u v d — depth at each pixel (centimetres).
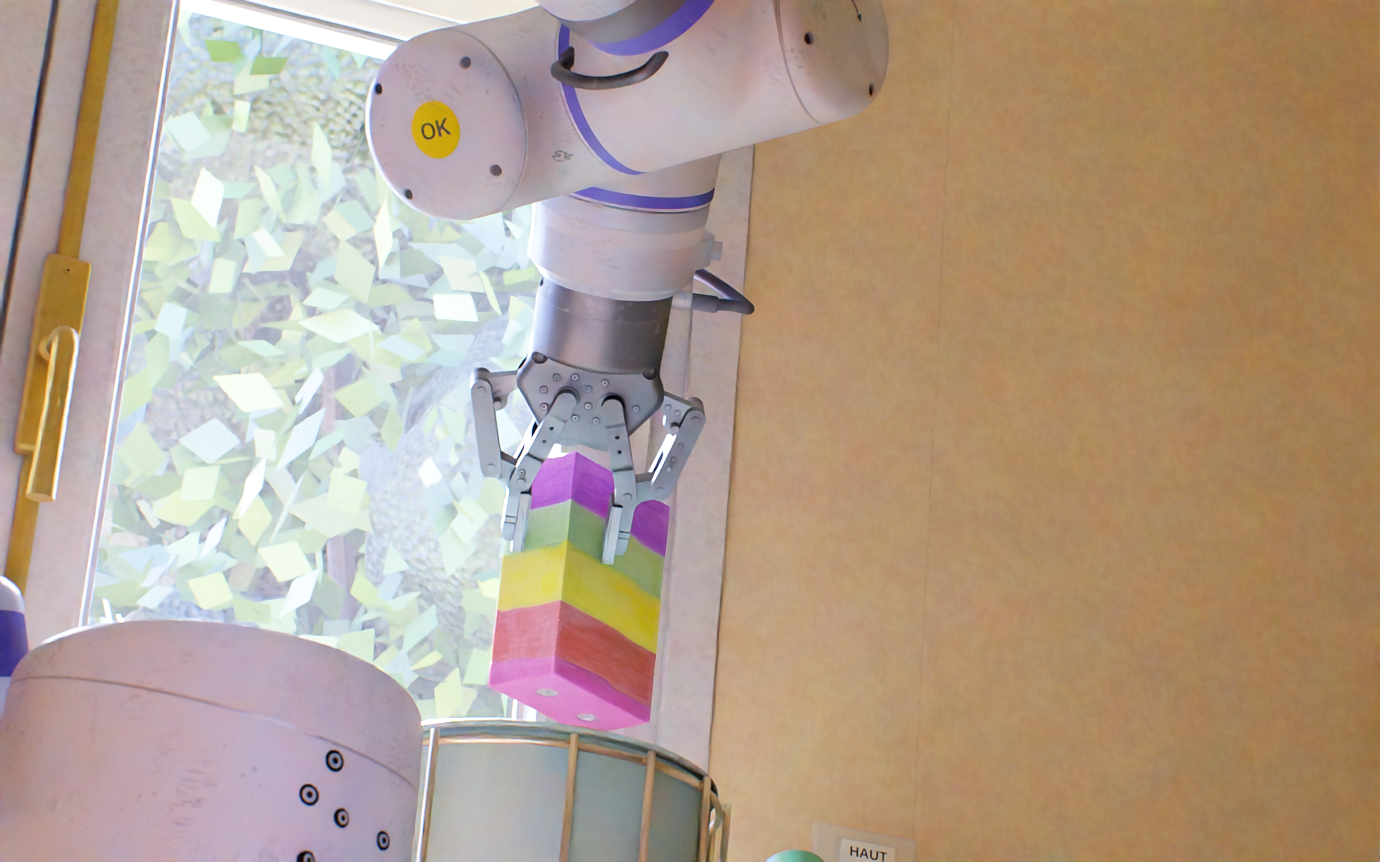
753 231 285.0
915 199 291.5
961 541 281.5
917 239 290.2
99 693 135.2
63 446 256.0
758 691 270.5
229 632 135.8
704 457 275.1
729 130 188.1
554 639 213.0
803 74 183.8
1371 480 297.4
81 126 264.7
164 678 134.8
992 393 287.4
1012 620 280.5
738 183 285.2
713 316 279.9
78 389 258.0
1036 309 291.8
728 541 274.2
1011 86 299.0
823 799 269.1
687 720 266.6
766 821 266.8
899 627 276.7
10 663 148.0
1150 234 298.5
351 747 136.4
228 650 135.4
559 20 181.5
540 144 190.4
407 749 139.6
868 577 277.4
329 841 134.5
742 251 283.0
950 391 286.1
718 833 265.1
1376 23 315.4
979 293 290.4
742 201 284.7
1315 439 296.9
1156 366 294.0
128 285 262.6
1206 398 294.6
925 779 272.8
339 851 134.7
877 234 289.0
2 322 259.5
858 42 187.3
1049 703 279.0
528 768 197.5
